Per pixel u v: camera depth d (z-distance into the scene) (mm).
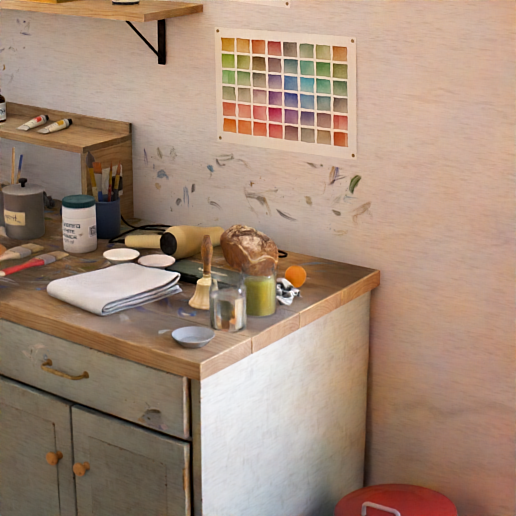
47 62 3623
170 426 2511
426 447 2993
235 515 2621
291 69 3107
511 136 2770
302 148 3115
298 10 3079
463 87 2830
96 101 3524
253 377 2628
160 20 3337
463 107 2836
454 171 2868
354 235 3055
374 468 3095
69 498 2737
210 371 2467
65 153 3623
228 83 3230
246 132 3214
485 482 2899
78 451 2695
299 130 3114
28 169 3727
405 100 2927
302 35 3076
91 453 2666
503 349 2836
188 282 2914
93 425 2653
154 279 2850
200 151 3318
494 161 2803
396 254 2988
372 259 3031
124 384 2576
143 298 2770
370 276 2952
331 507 2958
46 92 3641
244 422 2616
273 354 2682
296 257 3097
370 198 3016
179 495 2525
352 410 2989
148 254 3128
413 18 2889
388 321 3023
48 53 3617
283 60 3118
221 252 3143
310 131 3094
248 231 2972
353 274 2961
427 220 2926
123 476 2615
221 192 3291
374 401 3073
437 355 2948
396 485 2858
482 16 2781
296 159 3134
